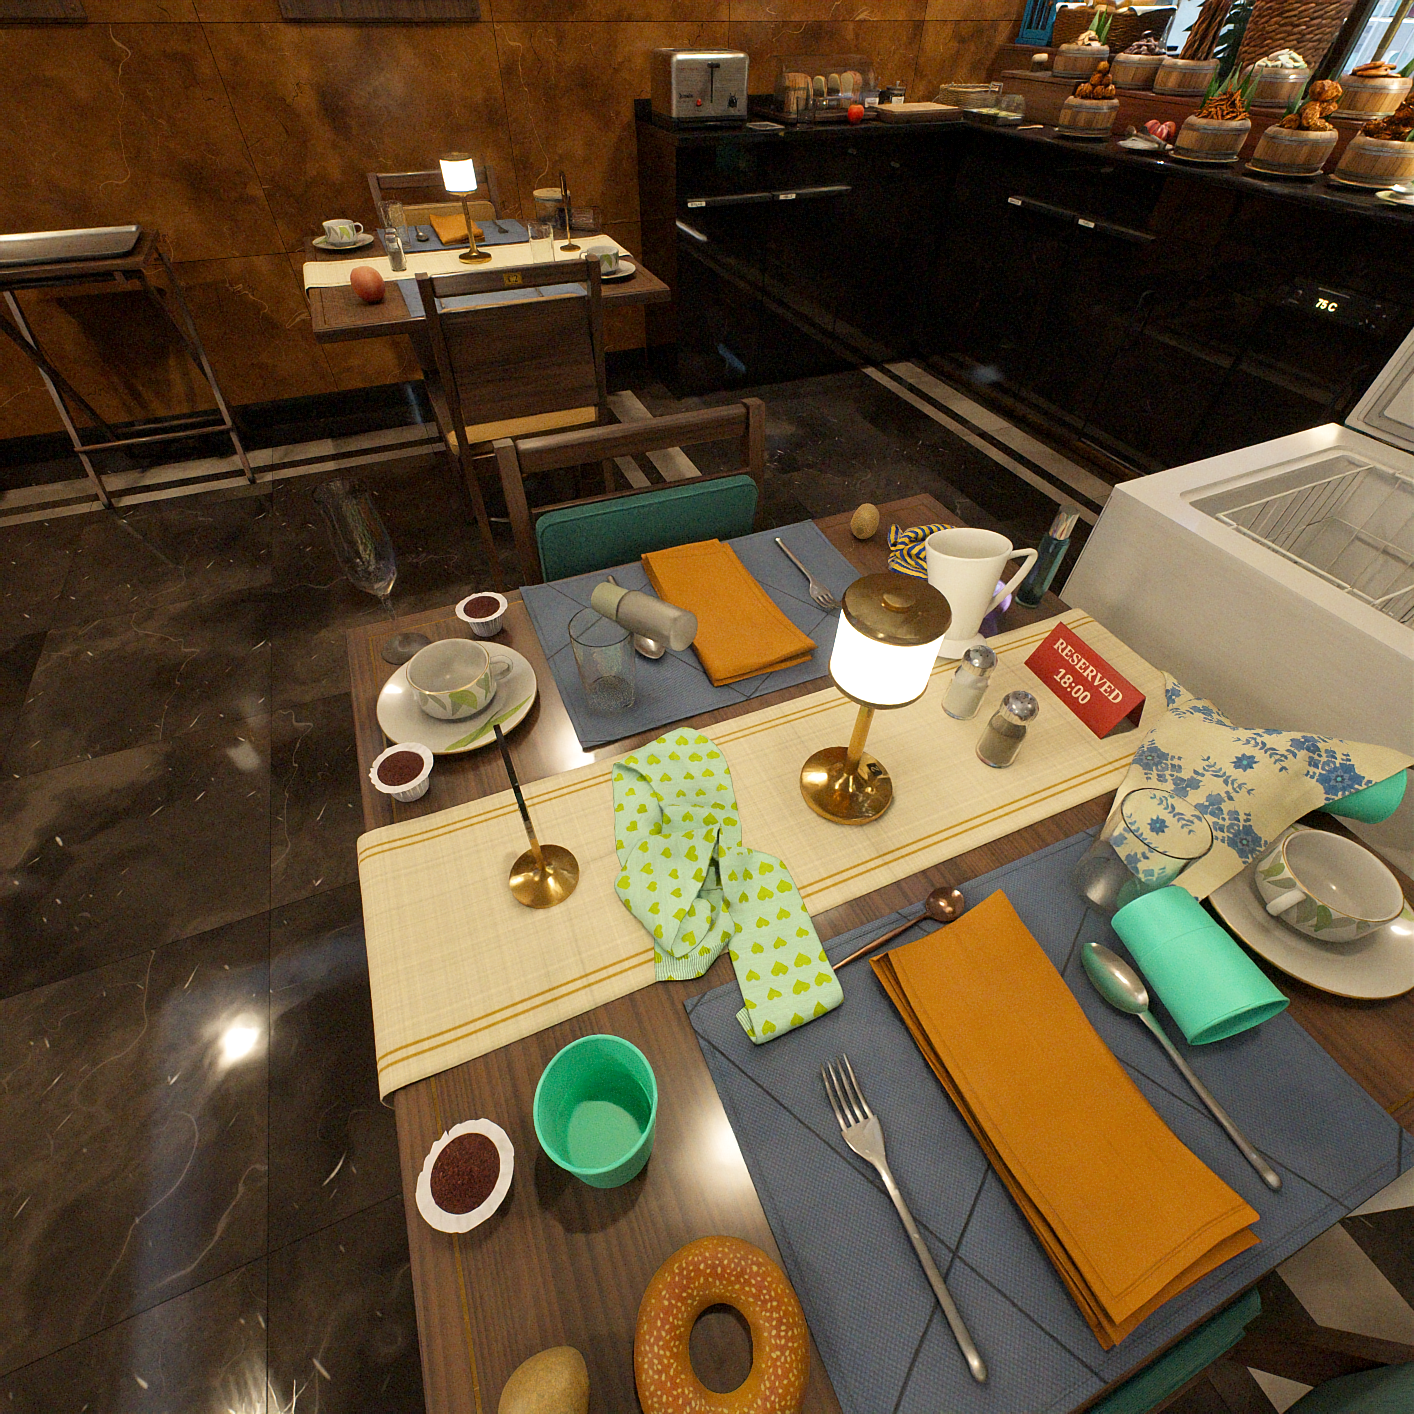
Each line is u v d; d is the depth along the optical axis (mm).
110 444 2343
